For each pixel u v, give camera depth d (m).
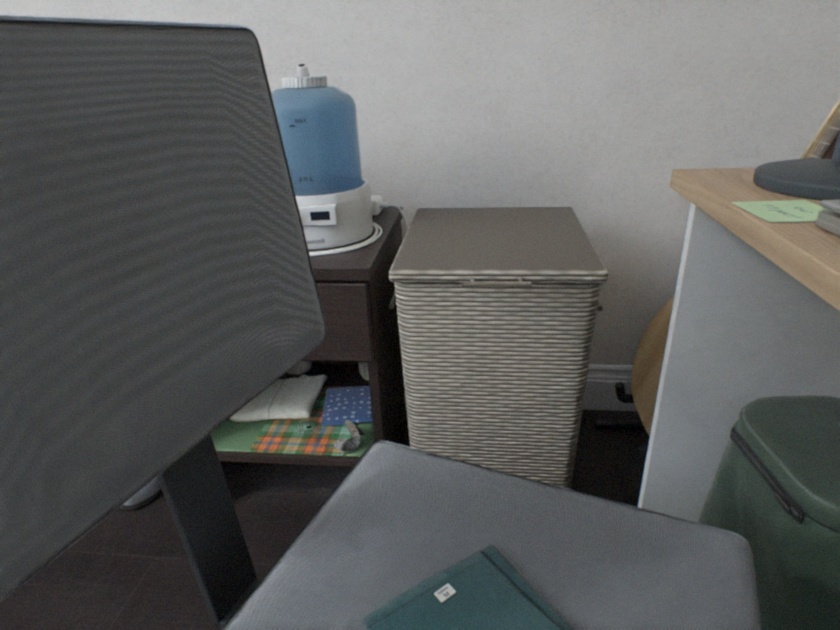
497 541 0.543
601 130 1.198
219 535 0.547
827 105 1.131
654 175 1.226
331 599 0.493
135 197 0.400
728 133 1.173
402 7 1.137
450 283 0.838
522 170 1.252
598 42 1.126
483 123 1.218
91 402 0.377
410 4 1.133
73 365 0.364
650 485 0.949
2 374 0.327
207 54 0.463
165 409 0.433
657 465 0.929
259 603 0.499
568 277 0.802
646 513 0.579
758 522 0.699
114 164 0.385
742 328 0.807
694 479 0.933
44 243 0.345
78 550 1.123
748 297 0.786
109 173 0.382
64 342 0.358
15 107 0.330
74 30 0.365
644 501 0.965
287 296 0.563
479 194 1.287
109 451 0.393
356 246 0.987
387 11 1.143
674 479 0.938
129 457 0.409
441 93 1.200
